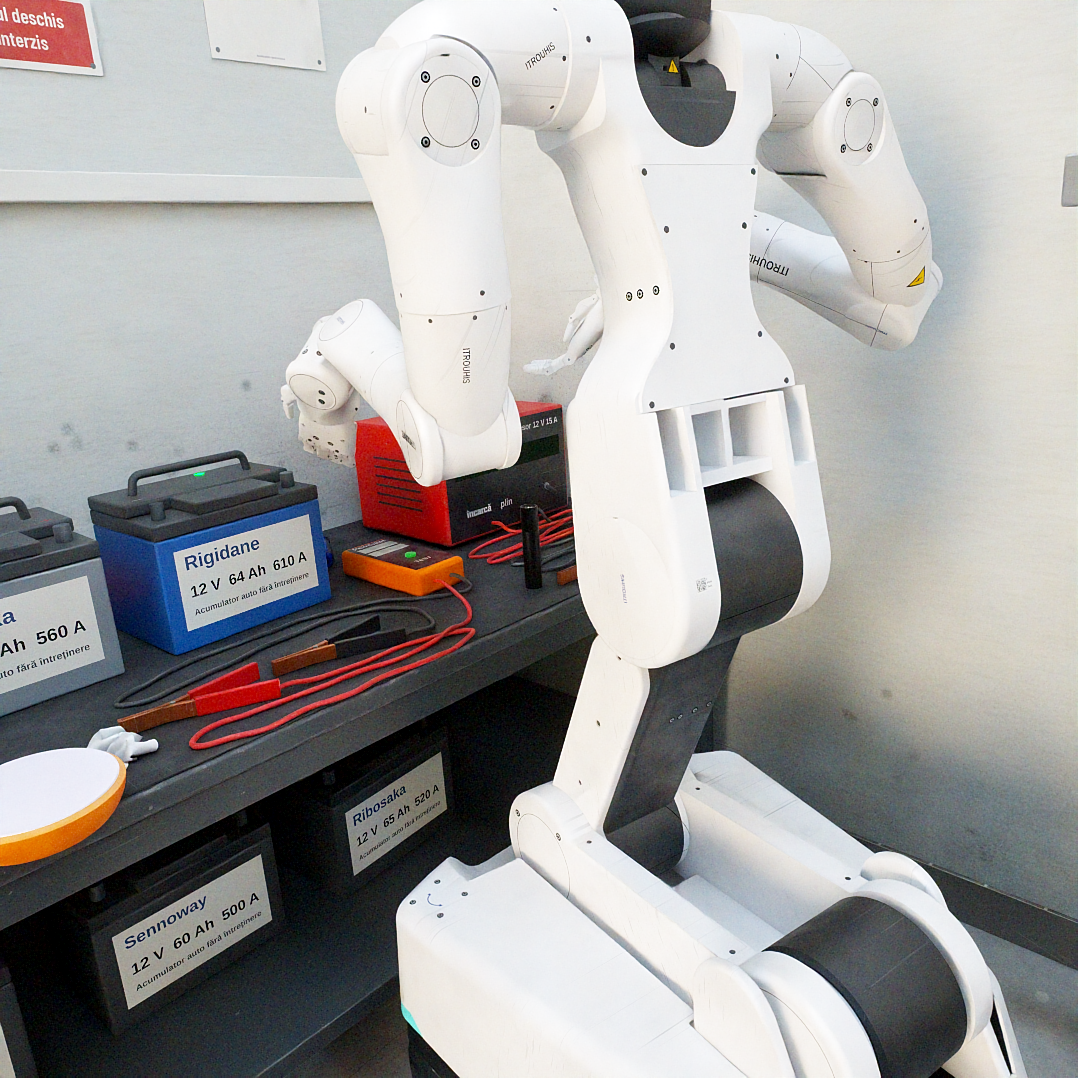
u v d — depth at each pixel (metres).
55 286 1.309
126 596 1.207
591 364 0.842
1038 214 1.163
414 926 1.013
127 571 1.184
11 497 1.096
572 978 0.914
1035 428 1.227
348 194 1.606
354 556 1.389
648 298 0.796
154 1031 1.116
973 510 1.310
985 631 1.342
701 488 0.785
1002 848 1.408
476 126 0.678
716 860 1.077
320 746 1.034
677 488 0.802
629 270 0.805
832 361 1.399
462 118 0.670
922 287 1.050
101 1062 1.077
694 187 0.781
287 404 1.264
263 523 1.219
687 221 0.779
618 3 0.759
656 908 0.908
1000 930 1.438
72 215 1.311
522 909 1.017
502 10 0.675
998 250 1.204
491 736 1.760
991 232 1.205
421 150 0.658
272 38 1.483
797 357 1.437
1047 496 1.238
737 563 0.807
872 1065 0.743
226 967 1.212
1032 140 1.147
